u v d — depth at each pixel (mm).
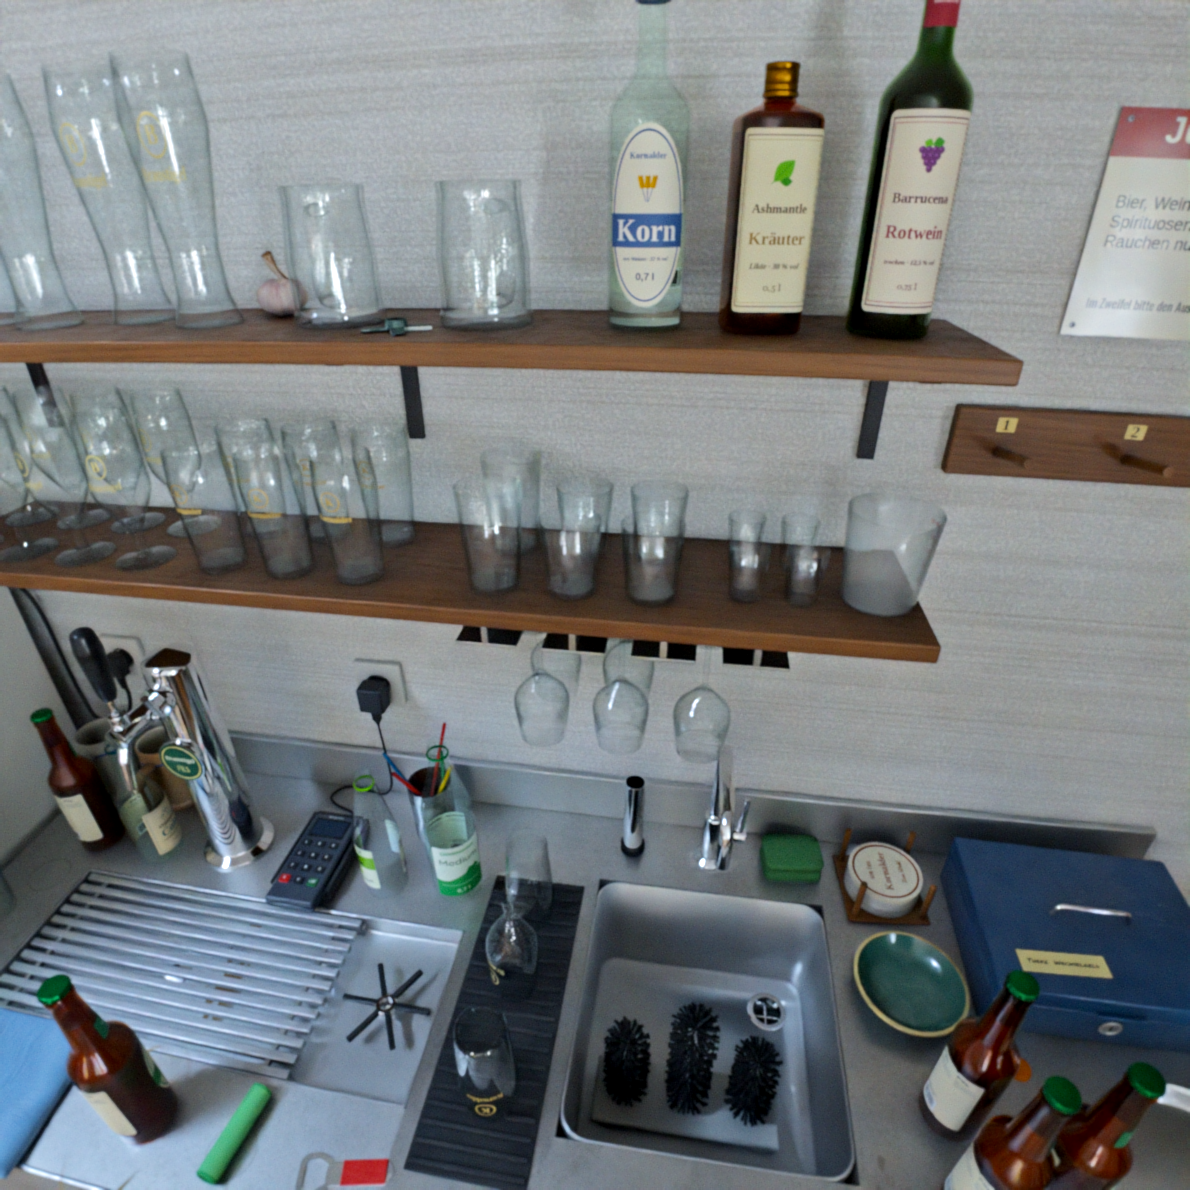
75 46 732
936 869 1081
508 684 1091
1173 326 701
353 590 796
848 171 687
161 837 1074
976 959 899
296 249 810
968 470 797
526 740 1145
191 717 959
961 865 986
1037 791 1035
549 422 869
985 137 653
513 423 877
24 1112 762
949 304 732
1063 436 761
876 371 571
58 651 1178
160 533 938
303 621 1094
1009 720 980
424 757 1185
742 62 656
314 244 804
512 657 1063
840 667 980
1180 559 826
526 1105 796
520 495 926
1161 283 684
